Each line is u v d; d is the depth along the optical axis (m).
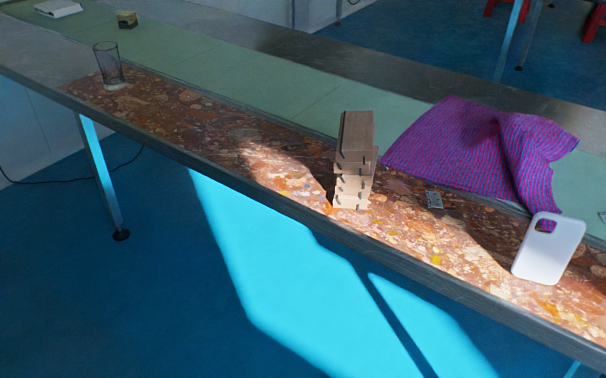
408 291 1.725
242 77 1.389
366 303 1.679
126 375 1.448
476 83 1.383
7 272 1.770
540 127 1.016
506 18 4.216
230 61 1.481
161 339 1.550
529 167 0.962
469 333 1.585
